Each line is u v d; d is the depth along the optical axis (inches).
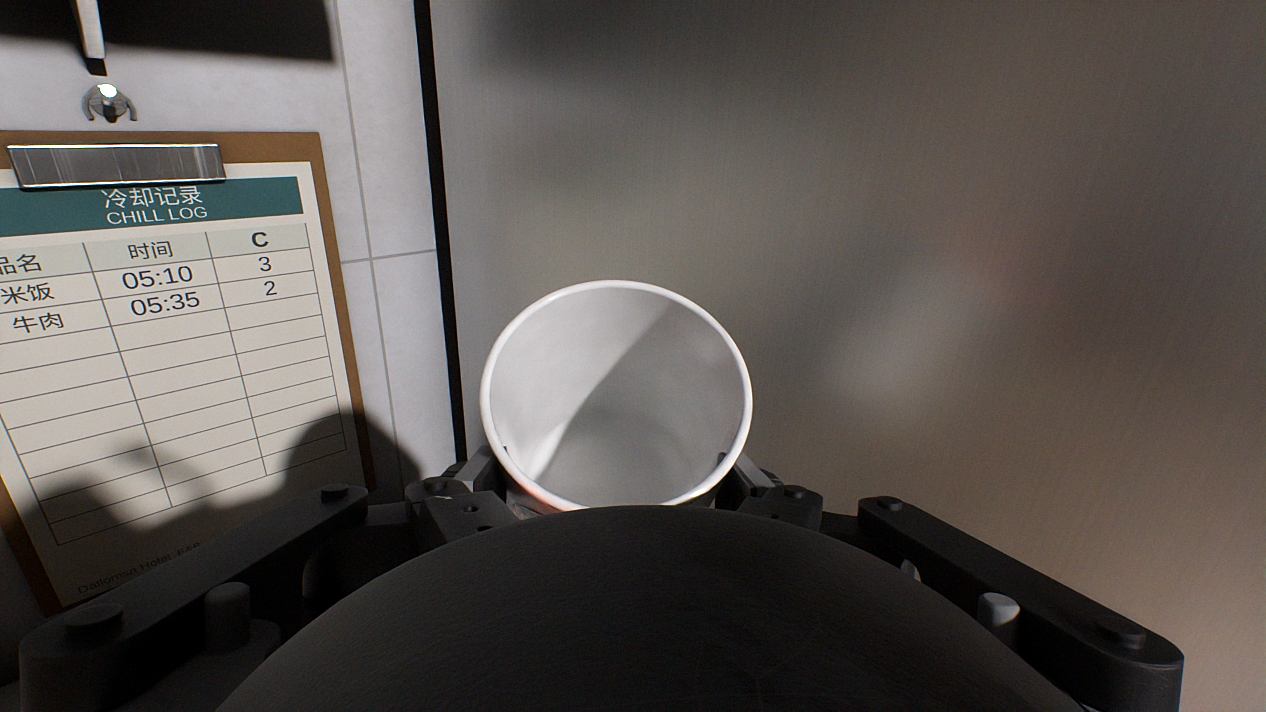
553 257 14.84
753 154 9.75
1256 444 6.08
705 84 10.12
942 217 7.81
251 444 17.92
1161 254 6.28
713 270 11.00
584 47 12.15
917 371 8.56
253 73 15.20
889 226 8.36
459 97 16.39
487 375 6.10
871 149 8.29
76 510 15.41
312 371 18.50
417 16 17.48
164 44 13.86
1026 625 3.08
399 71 17.62
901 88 7.80
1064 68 6.50
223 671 2.76
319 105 16.46
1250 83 5.52
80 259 13.93
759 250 10.12
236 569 3.18
